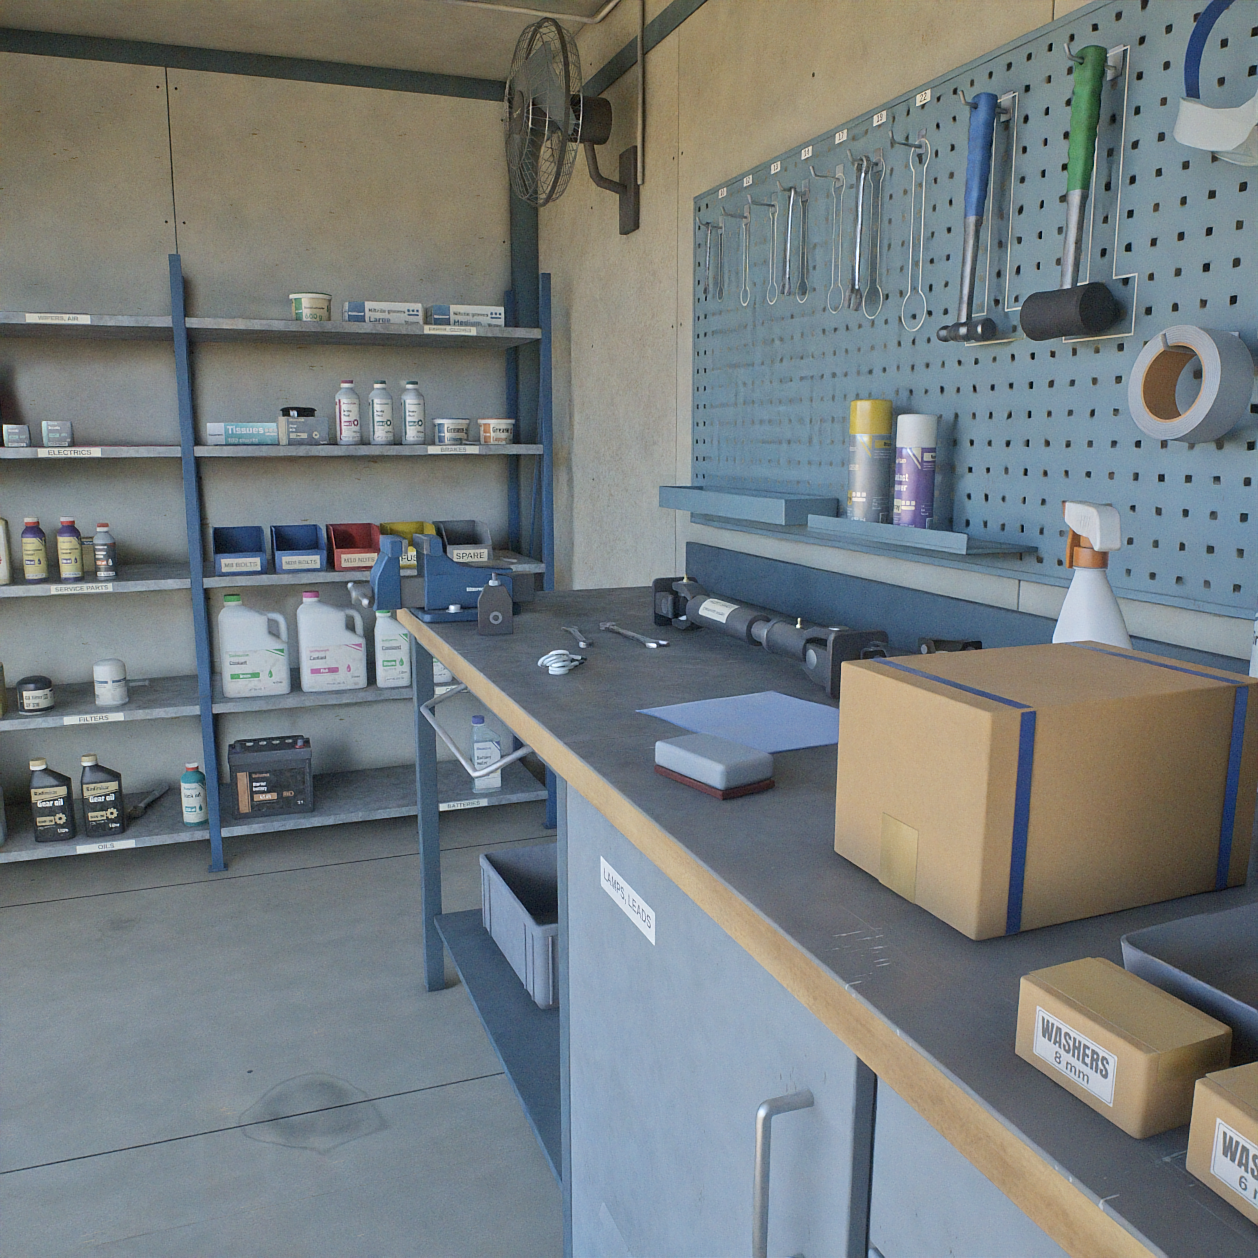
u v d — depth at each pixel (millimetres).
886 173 1693
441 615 2010
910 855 792
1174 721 763
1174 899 799
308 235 3355
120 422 3258
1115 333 1288
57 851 2977
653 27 2550
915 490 1556
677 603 1922
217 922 2801
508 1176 1832
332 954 2629
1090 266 1316
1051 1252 557
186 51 3148
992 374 1496
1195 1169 494
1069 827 743
